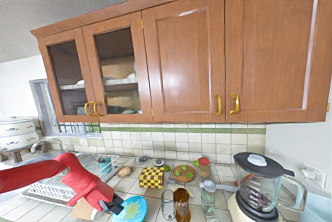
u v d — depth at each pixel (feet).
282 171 0.999
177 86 1.501
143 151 3.069
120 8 1.452
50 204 1.738
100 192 1.241
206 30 1.326
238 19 1.215
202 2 1.265
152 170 2.139
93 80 1.795
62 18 2.019
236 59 1.285
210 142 2.588
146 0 1.360
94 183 1.186
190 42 1.370
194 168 2.476
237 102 1.238
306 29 1.118
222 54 1.309
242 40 1.246
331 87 1.169
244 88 1.339
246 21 1.220
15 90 3.906
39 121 3.892
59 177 2.297
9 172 0.742
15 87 3.878
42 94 3.956
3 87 4.030
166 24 1.402
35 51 3.141
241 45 1.252
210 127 2.527
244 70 1.307
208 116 1.472
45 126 3.995
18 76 3.745
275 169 1.028
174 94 1.530
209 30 1.297
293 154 1.668
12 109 4.133
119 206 1.310
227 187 1.794
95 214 1.424
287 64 1.188
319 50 1.107
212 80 1.384
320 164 1.310
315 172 1.345
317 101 1.181
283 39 1.160
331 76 1.121
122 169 2.346
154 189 1.934
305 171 1.398
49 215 1.562
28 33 2.376
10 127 3.122
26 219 1.521
